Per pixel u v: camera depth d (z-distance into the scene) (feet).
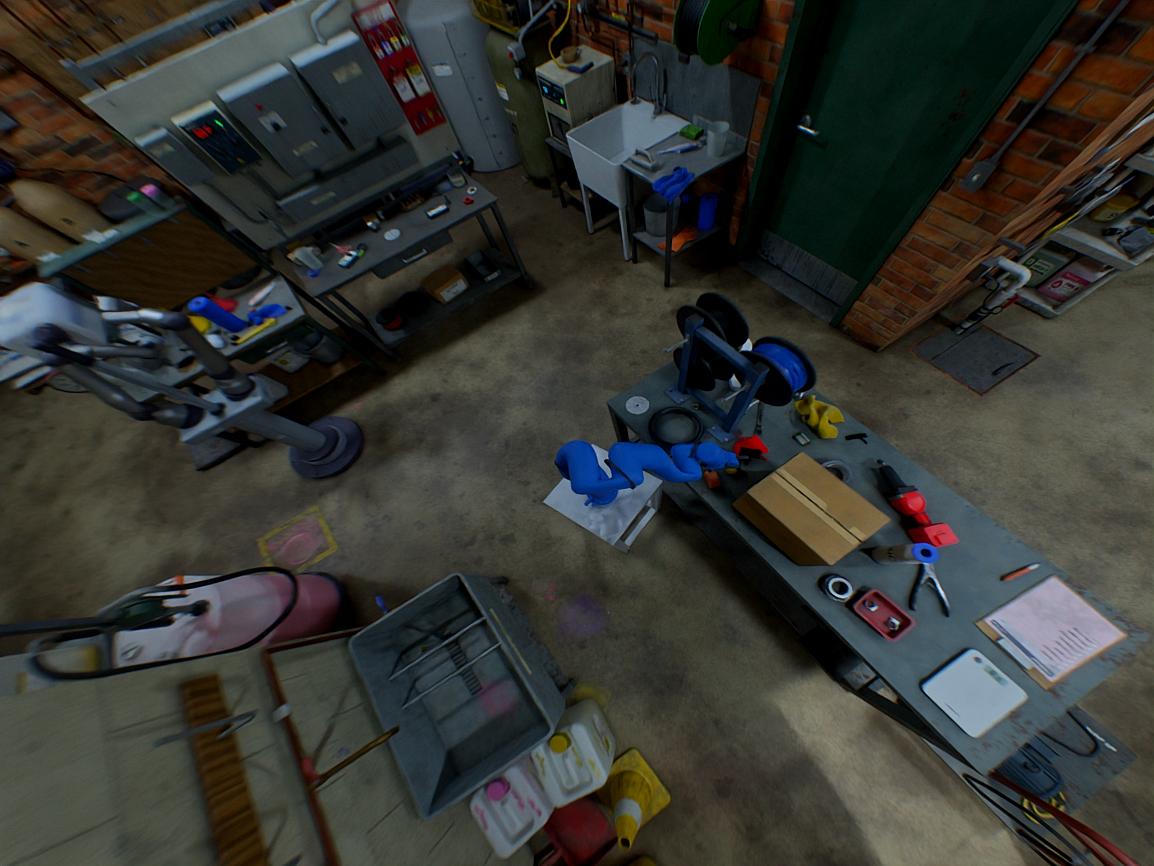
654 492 5.335
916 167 6.114
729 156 7.618
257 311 7.812
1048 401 7.571
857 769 5.849
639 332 9.632
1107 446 7.106
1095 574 6.377
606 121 8.956
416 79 6.991
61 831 2.684
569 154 9.653
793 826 5.703
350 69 6.219
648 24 7.493
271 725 4.243
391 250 7.965
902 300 7.218
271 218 7.459
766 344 4.013
